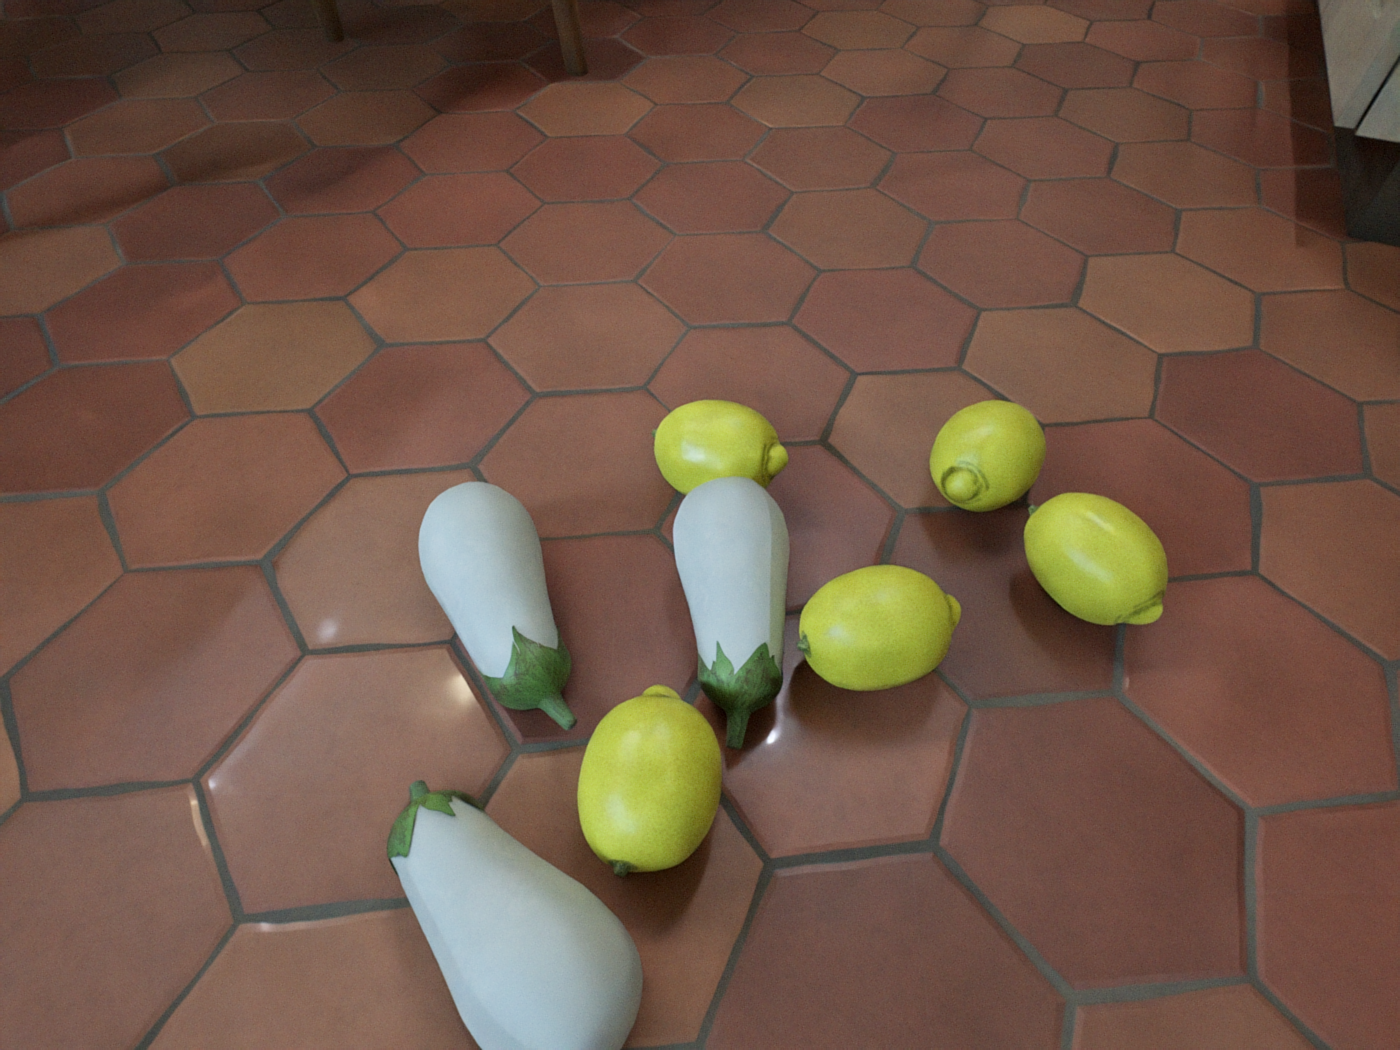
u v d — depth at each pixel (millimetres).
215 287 763
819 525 578
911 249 813
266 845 432
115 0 1260
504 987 326
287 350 703
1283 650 513
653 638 516
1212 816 445
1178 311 747
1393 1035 378
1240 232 837
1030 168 924
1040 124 997
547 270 785
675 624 523
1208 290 769
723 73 1092
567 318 735
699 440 541
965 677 499
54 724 476
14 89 1046
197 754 464
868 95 1049
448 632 518
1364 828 441
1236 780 458
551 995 323
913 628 443
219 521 577
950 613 465
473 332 721
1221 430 644
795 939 404
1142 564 472
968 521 581
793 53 1138
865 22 1217
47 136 961
